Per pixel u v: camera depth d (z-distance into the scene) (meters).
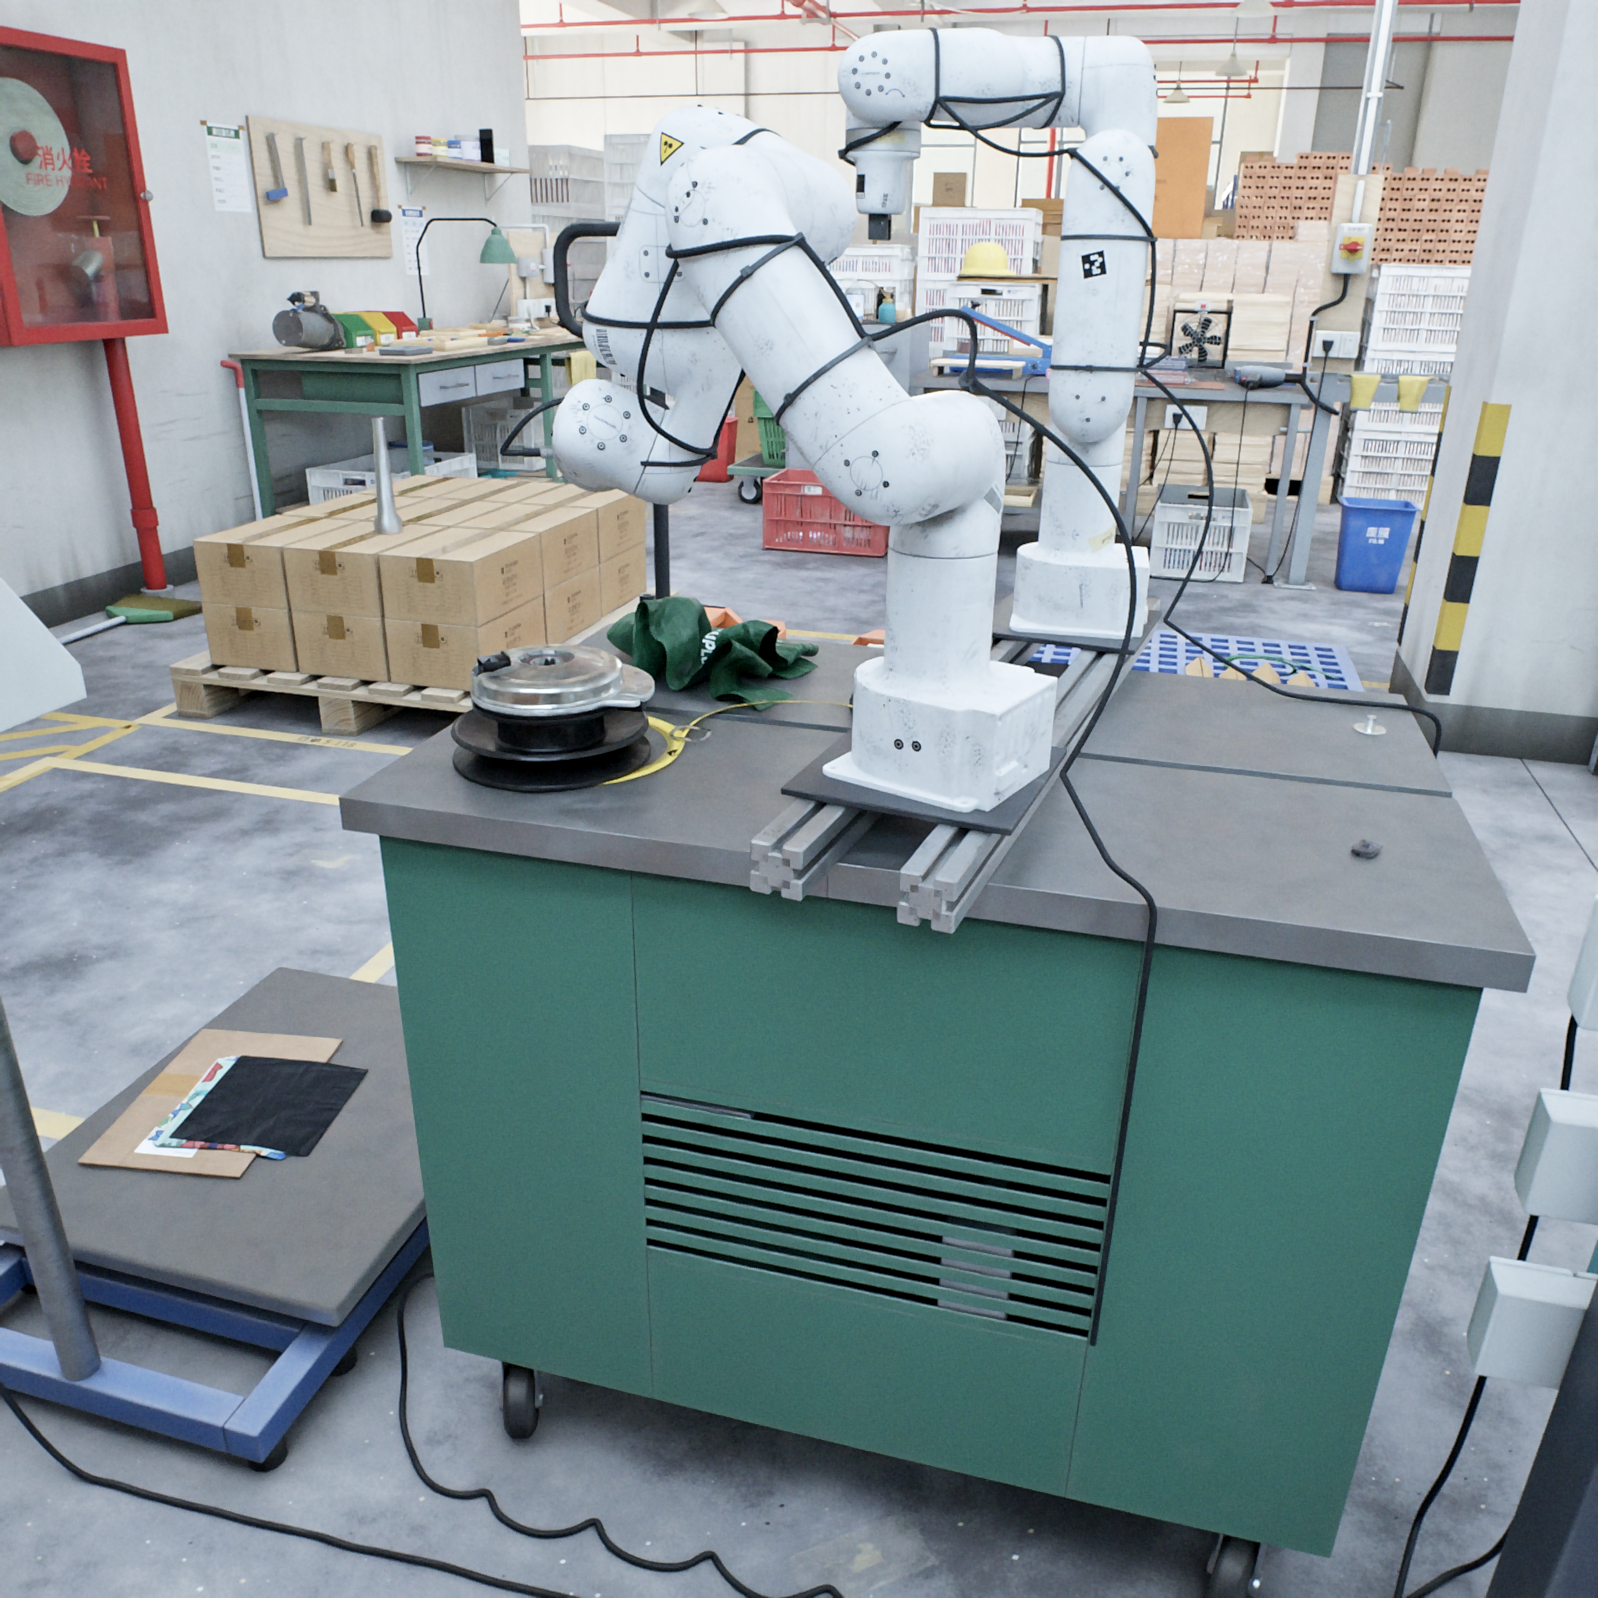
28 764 3.086
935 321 6.909
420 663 3.208
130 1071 1.939
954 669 0.935
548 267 6.508
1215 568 5.011
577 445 1.014
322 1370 1.366
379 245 5.672
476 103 6.325
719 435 1.073
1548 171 2.782
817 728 1.236
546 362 5.718
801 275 0.789
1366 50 12.140
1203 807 1.058
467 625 3.132
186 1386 1.315
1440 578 3.274
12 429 3.962
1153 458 6.855
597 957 1.068
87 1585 1.183
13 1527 1.236
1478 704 3.238
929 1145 1.244
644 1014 1.077
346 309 5.524
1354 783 1.118
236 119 4.736
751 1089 1.077
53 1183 1.517
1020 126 1.241
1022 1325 1.095
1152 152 1.208
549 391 5.768
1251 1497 1.098
